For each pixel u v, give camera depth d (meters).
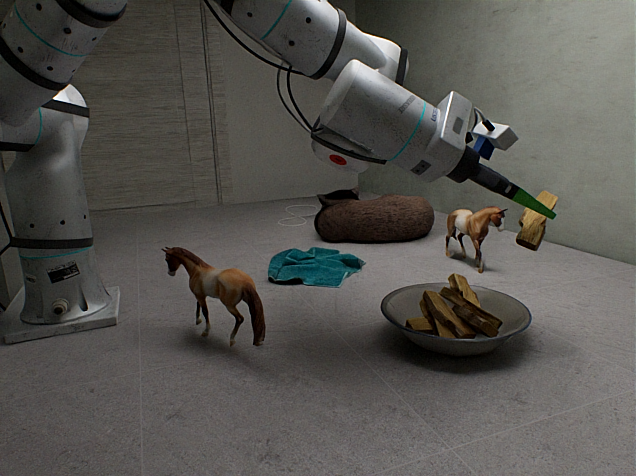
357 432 0.533
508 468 0.470
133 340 0.788
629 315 0.801
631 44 1.052
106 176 2.128
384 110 0.611
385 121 0.616
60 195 0.805
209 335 0.794
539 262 1.098
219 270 0.746
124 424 0.567
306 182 2.447
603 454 0.485
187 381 0.655
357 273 1.077
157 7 2.050
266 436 0.533
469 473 0.466
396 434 0.527
